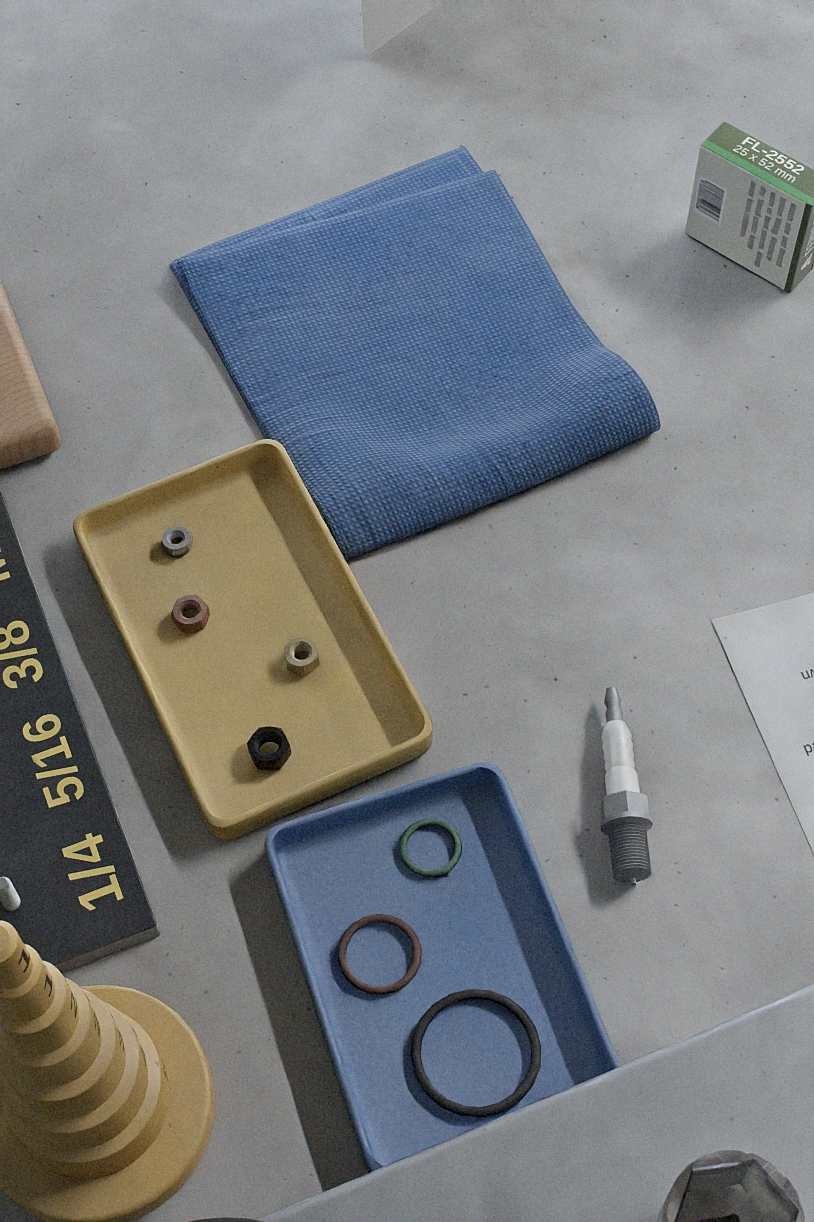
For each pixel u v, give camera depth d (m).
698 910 0.641
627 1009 0.623
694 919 0.640
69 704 0.674
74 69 0.858
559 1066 0.610
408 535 0.717
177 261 0.781
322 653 0.691
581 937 0.637
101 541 0.718
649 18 0.873
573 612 0.704
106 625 0.702
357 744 0.671
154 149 0.831
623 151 0.828
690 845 0.654
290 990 0.628
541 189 0.816
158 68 0.857
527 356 0.760
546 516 0.727
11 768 0.660
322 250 0.788
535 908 0.638
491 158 0.826
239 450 0.723
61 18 0.876
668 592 0.708
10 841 0.646
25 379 0.736
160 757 0.673
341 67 0.857
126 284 0.790
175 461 0.741
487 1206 0.522
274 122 0.839
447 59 0.859
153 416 0.753
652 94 0.846
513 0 0.880
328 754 0.670
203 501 0.727
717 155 0.752
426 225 0.796
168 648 0.693
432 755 0.673
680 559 0.716
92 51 0.864
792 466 0.738
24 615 0.693
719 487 0.733
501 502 0.730
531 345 0.762
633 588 0.709
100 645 0.698
